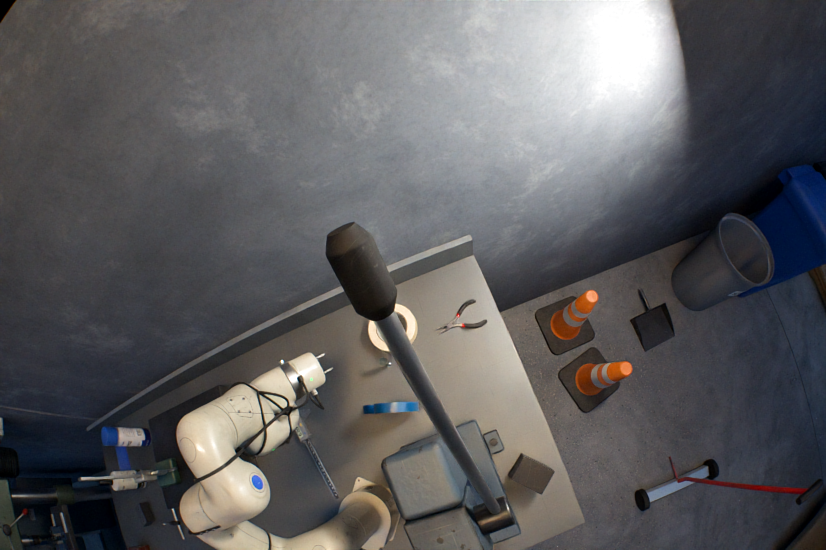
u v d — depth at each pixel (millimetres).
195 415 302
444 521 362
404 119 417
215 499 284
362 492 610
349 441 713
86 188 204
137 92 166
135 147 222
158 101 196
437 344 759
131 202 282
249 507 300
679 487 1317
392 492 378
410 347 214
